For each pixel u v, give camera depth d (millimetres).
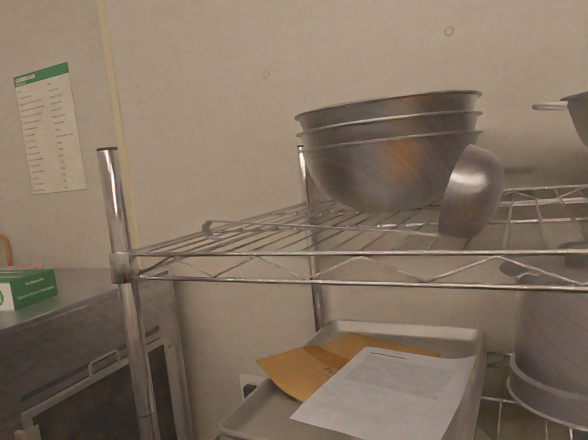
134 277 584
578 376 679
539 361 722
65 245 1557
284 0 1071
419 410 680
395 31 970
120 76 1331
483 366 816
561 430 944
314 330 1170
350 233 1085
